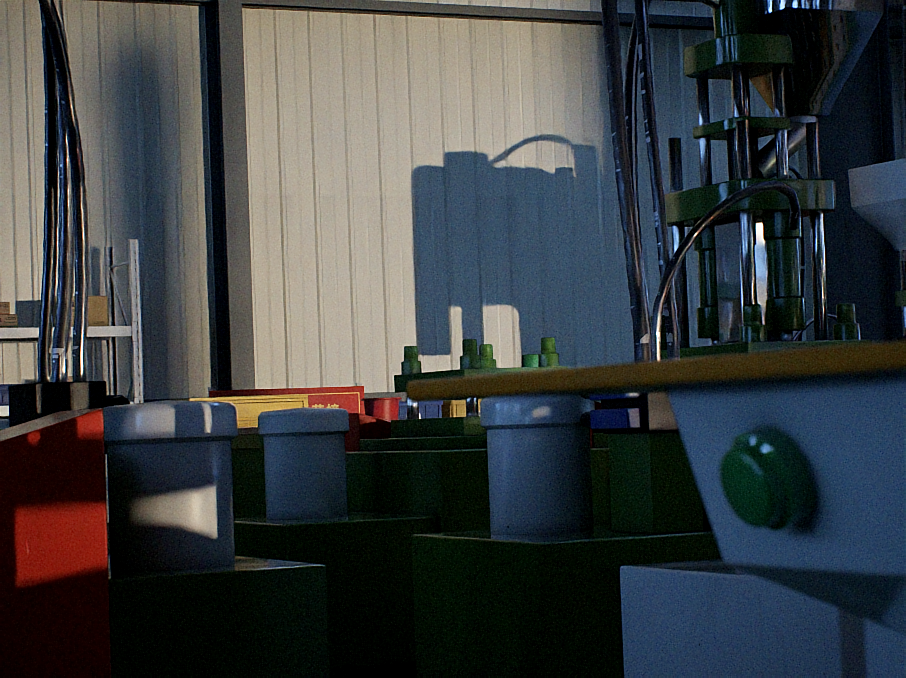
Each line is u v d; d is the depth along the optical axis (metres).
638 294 5.465
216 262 13.817
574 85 15.015
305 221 14.137
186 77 13.850
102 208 13.577
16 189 13.358
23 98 13.405
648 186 15.220
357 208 14.294
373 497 7.418
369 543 6.868
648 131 5.481
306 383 14.079
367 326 14.281
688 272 15.320
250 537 7.027
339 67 14.292
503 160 14.758
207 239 13.853
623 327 15.080
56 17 4.905
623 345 15.073
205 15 13.871
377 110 14.382
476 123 14.670
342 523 6.834
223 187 13.844
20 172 13.374
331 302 14.184
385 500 7.331
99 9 13.619
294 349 14.061
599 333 14.999
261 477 8.959
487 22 14.757
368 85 14.371
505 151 14.764
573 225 14.939
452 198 14.585
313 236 14.155
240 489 9.545
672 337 5.442
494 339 14.662
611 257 15.068
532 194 14.837
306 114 14.178
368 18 14.396
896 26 15.965
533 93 14.879
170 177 13.772
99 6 13.620
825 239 15.719
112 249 13.356
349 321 14.230
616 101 5.514
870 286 15.737
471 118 14.674
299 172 14.133
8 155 13.348
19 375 13.304
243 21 14.012
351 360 14.222
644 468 5.391
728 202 5.471
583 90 15.043
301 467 7.125
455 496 6.967
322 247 14.177
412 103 14.480
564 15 14.819
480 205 14.651
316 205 14.158
